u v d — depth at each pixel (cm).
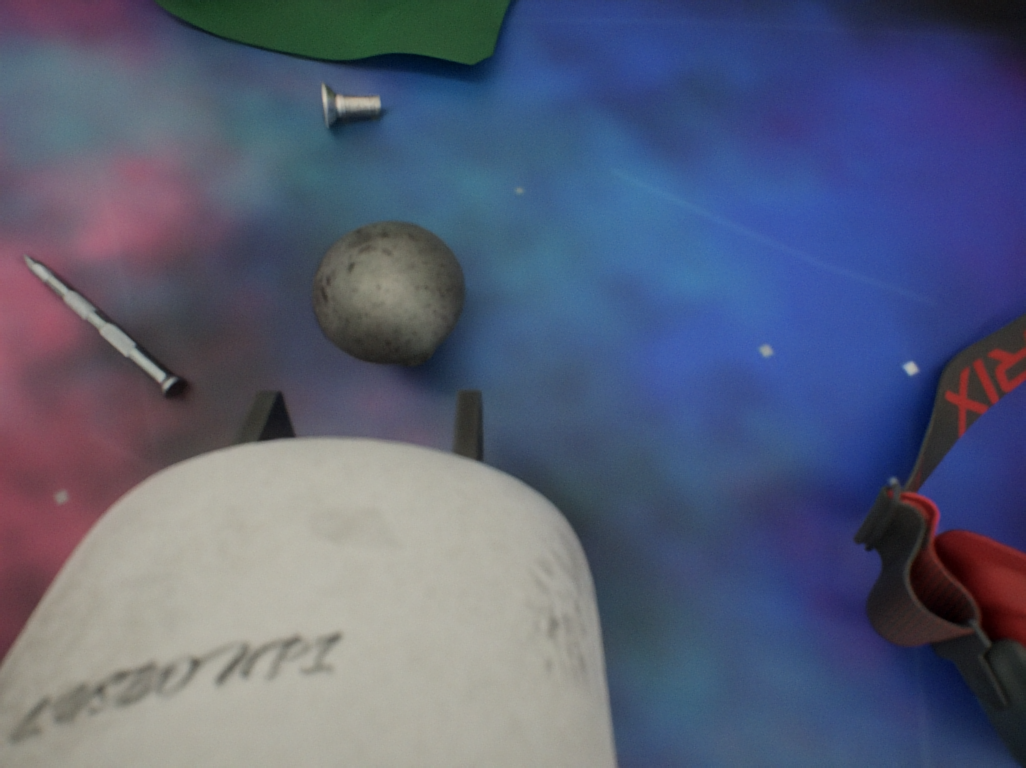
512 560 7.5
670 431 16.3
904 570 12.1
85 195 17.8
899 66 19.1
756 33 19.4
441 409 16.3
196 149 18.2
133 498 8.2
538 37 19.3
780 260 17.5
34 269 16.8
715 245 17.6
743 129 18.5
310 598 6.4
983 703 12.0
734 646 15.0
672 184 18.0
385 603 6.5
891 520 13.4
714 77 19.0
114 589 6.8
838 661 14.9
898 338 17.0
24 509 15.6
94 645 6.2
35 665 6.4
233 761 5.2
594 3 19.6
